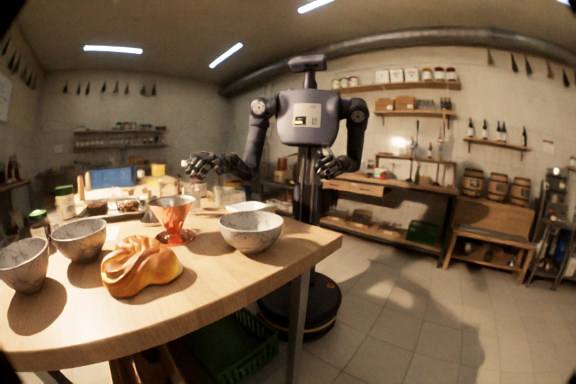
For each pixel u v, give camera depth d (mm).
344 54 2708
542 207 914
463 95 1695
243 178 826
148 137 3502
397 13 1584
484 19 937
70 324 86
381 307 1217
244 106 4599
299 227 531
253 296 274
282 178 3300
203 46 2654
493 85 1360
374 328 1017
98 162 2746
